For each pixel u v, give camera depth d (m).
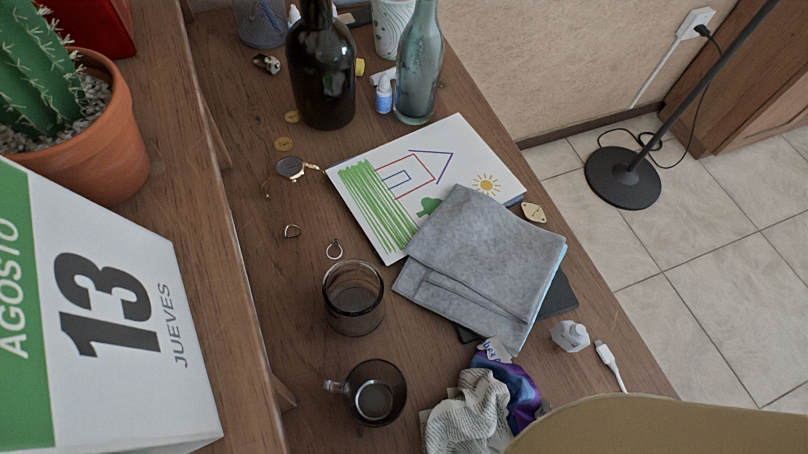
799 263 1.458
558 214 0.580
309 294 0.501
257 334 0.265
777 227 1.526
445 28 0.997
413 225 0.540
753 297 1.381
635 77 1.499
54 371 0.158
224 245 0.291
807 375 1.266
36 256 0.177
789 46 1.249
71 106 0.245
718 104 1.500
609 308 0.519
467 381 0.441
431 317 0.498
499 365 0.441
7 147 0.244
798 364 1.281
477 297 0.488
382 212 0.546
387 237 0.529
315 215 0.553
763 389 1.237
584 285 0.532
